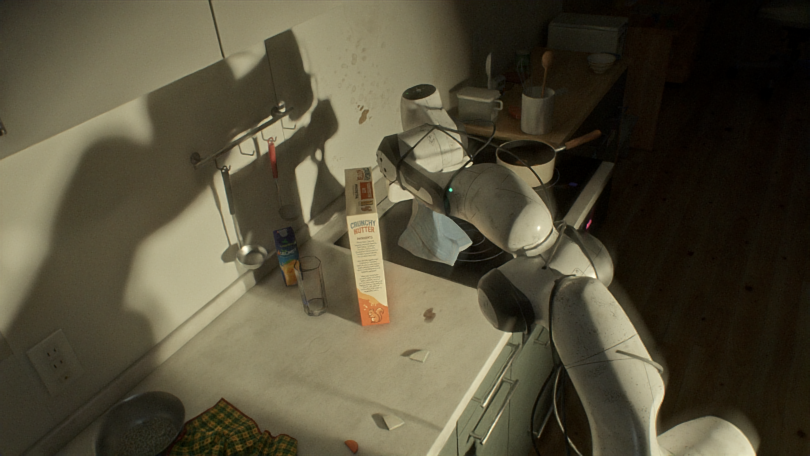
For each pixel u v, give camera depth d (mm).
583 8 3422
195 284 1417
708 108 4151
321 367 1329
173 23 792
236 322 1469
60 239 1107
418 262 1599
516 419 1779
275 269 1629
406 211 1803
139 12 748
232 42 883
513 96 2442
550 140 2111
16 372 1100
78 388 1218
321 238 1731
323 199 1763
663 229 3075
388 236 1706
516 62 2626
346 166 1821
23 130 666
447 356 1327
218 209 1420
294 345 1391
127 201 1206
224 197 1427
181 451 1135
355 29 1693
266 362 1354
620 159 3680
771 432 2090
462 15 2218
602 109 2498
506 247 955
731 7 5886
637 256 2915
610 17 2852
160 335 1365
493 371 1455
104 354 1250
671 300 2652
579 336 834
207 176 1366
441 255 1443
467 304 1459
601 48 2806
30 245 1063
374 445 1157
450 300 1475
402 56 1934
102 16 710
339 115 1728
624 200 3315
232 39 882
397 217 1781
